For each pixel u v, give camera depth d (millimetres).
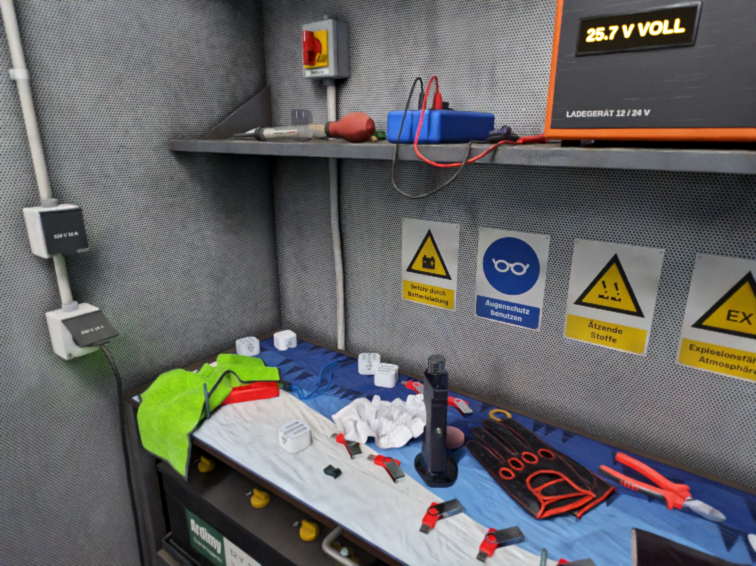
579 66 508
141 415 903
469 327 960
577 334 834
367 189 1028
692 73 453
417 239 983
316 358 1112
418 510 667
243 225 1147
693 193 688
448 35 845
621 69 486
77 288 876
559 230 811
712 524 645
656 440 799
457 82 855
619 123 498
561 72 519
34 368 843
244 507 900
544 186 809
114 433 981
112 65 858
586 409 858
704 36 442
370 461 766
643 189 724
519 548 607
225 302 1144
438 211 939
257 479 743
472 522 647
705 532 632
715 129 454
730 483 721
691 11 441
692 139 468
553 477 705
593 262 790
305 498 689
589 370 838
